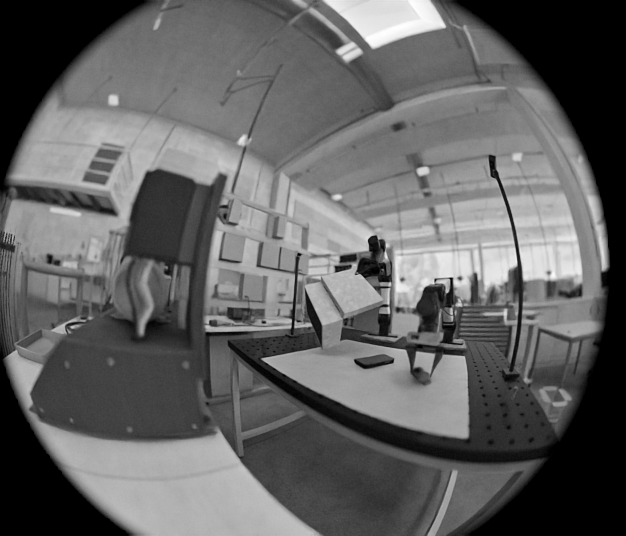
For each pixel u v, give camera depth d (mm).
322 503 352
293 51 2020
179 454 157
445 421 184
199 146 4596
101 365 129
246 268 1695
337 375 488
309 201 8360
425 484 301
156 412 178
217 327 1320
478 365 369
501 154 2681
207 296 4973
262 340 849
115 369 147
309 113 4225
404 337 991
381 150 4503
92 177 2110
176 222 261
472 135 2398
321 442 883
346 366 563
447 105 2048
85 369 103
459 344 621
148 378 186
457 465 87
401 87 2534
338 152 5978
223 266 1530
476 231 8142
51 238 1265
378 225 12577
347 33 1315
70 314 1434
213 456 185
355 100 3464
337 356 675
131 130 2696
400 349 734
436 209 8515
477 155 3547
